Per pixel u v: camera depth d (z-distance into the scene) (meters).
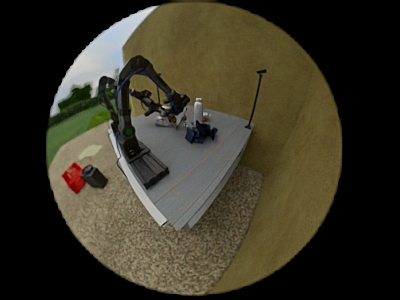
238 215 0.791
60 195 0.580
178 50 1.010
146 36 1.083
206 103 1.279
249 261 0.300
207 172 0.390
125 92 0.265
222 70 0.887
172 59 1.161
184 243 0.595
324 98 0.230
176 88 1.458
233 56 0.716
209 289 0.250
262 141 1.025
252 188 1.036
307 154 0.374
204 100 1.272
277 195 0.560
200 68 1.024
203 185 0.340
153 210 0.257
